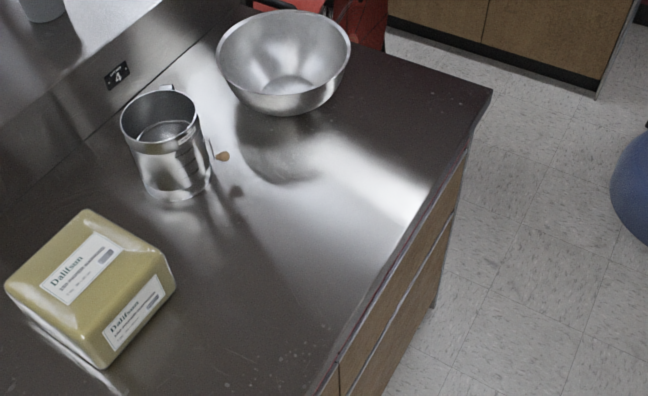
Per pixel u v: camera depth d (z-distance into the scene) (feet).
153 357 2.932
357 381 4.195
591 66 7.909
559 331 6.145
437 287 5.978
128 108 3.361
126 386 2.846
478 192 7.319
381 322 4.131
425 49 9.080
